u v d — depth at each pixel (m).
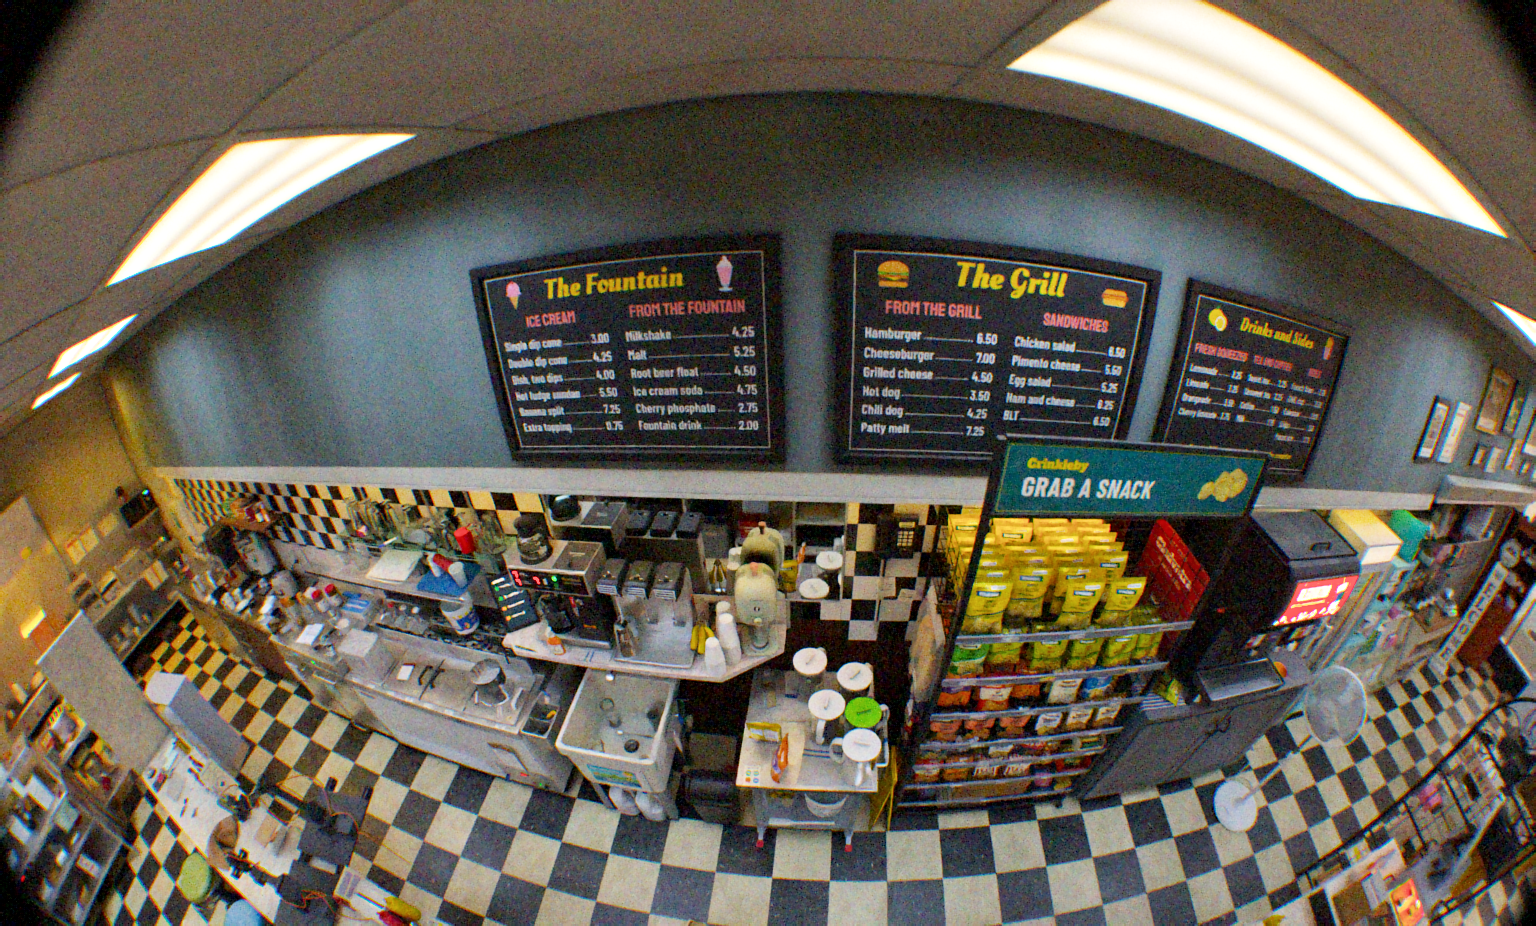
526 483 1.772
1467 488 1.121
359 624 2.478
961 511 1.988
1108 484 1.252
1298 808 1.726
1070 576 1.580
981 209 1.164
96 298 0.477
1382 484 1.343
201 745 1.779
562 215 1.259
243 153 0.420
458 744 2.333
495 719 2.122
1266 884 1.423
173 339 1.506
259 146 0.435
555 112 0.979
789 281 1.329
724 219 1.250
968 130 1.054
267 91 0.291
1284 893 1.311
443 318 1.443
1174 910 1.556
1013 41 0.545
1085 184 1.074
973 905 1.914
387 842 2.008
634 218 1.260
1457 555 1.589
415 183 1.188
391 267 1.344
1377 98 0.190
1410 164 0.267
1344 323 1.057
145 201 0.305
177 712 1.593
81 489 1.874
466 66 0.525
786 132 1.112
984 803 2.436
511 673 2.405
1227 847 1.744
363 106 0.513
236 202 0.630
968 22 0.512
